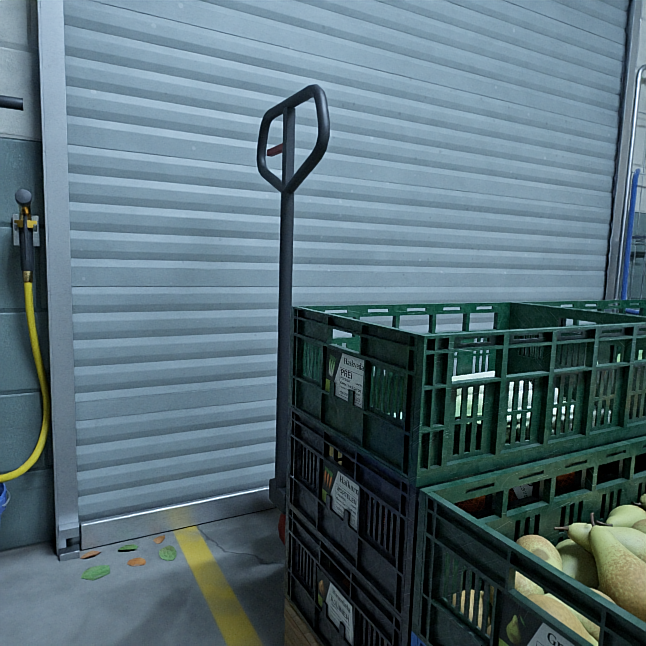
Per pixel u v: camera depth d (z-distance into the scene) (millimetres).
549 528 787
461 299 2057
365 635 809
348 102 1731
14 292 1378
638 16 2324
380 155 1819
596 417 860
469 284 2074
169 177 1481
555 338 769
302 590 1005
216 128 1534
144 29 1408
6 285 1367
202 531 1582
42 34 1265
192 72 1483
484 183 2058
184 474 1592
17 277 1377
